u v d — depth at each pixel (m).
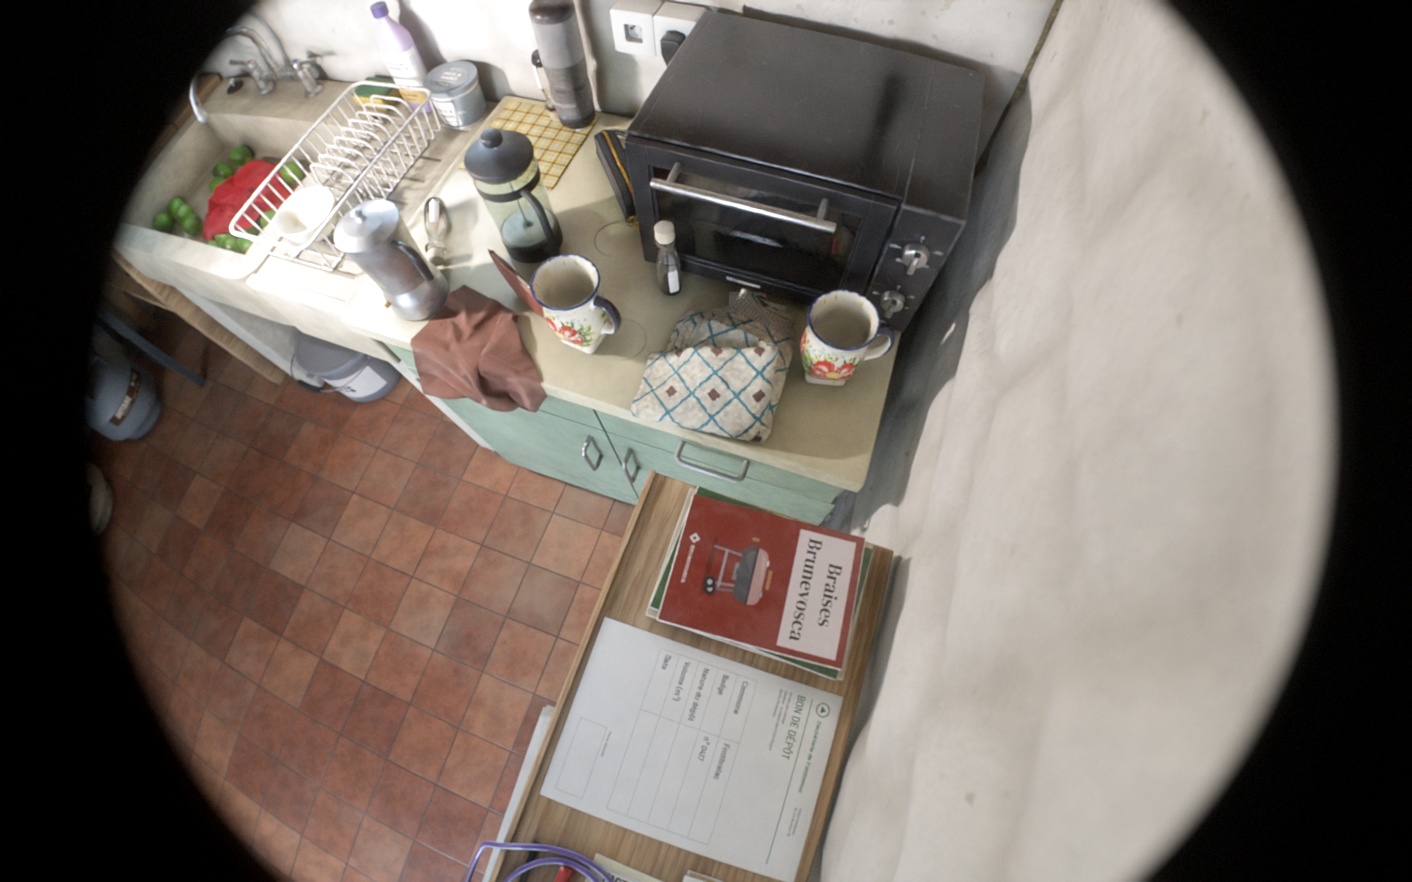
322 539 1.585
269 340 1.521
